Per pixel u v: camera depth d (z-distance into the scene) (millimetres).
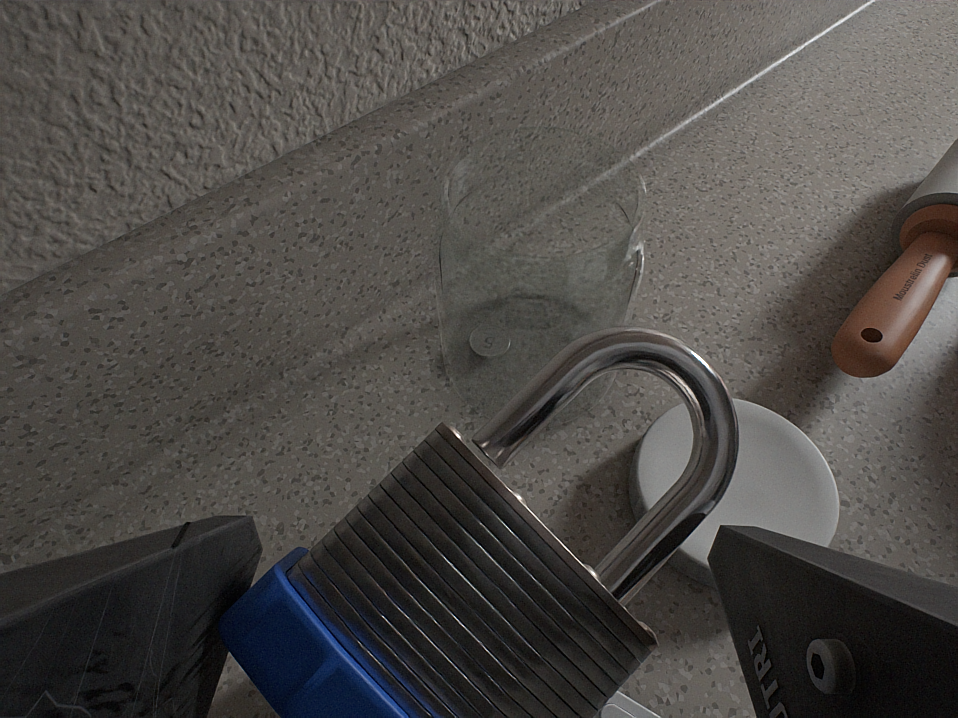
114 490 288
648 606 261
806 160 421
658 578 267
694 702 241
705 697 242
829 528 262
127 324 242
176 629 86
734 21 409
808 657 79
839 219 389
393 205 300
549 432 307
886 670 68
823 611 81
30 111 199
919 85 469
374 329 342
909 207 347
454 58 302
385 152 276
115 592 71
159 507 287
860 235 381
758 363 329
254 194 255
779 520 264
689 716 239
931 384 321
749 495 270
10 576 69
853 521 281
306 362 326
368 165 274
